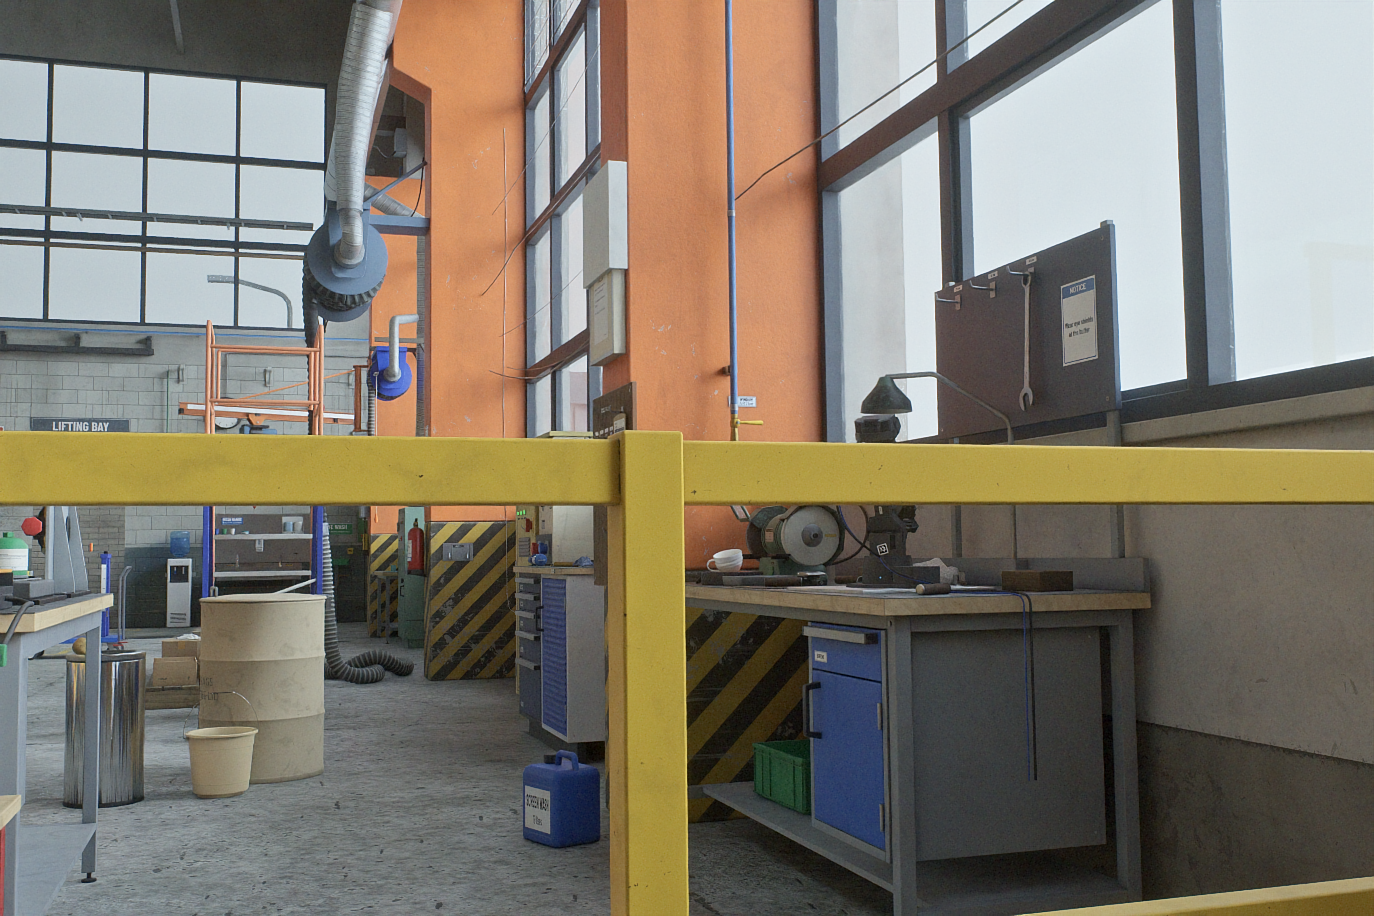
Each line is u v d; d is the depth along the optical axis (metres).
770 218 5.133
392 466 1.170
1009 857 3.499
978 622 3.076
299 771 5.944
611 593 1.259
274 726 5.881
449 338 10.730
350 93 9.984
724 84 5.113
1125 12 3.387
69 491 1.090
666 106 5.034
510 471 1.202
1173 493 1.418
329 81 20.459
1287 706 2.816
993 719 3.117
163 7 19.790
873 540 3.510
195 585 19.360
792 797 4.168
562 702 6.311
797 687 5.031
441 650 10.537
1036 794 3.138
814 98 5.226
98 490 1.096
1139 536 3.295
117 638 13.468
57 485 1.087
